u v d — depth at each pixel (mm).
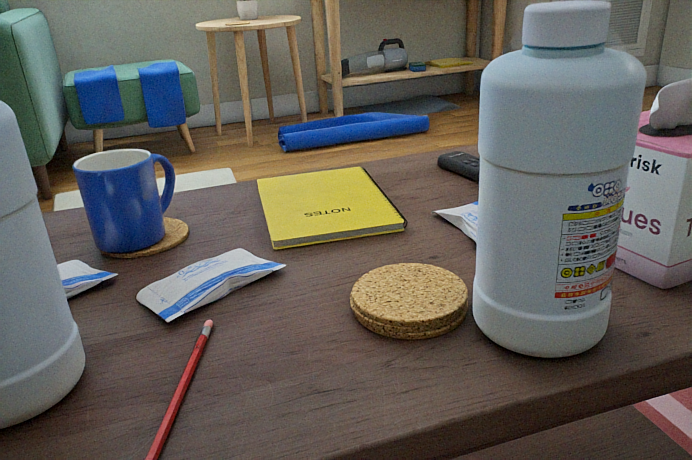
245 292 566
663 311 498
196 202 792
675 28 3026
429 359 456
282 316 524
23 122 1949
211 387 441
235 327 512
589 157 374
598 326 438
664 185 500
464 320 502
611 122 368
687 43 2976
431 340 478
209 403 425
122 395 440
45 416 424
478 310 468
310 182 803
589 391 427
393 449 388
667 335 468
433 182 809
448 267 588
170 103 2383
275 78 3000
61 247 686
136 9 2691
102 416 420
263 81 2987
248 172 2280
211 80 2690
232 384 443
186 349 487
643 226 528
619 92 361
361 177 809
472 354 459
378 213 692
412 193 776
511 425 415
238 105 2979
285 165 2333
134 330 518
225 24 2423
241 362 467
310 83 3065
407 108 3083
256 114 3024
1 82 1888
